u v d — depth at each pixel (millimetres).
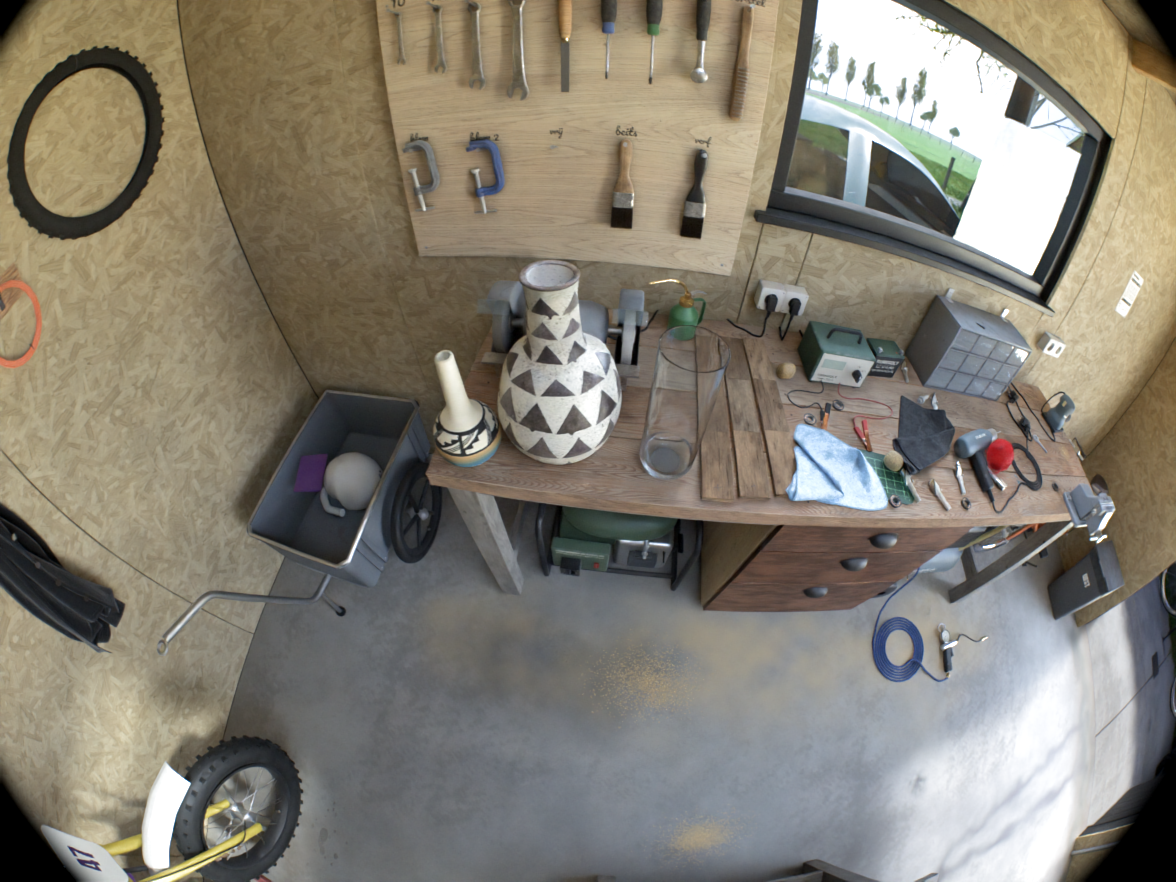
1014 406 931
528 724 1151
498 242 1040
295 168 902
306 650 1244
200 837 313
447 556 1578
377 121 810
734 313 1126
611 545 1626
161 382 859
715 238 945
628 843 847
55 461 451
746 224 921
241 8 481
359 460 1406
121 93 383
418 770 998
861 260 913
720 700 1191
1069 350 844
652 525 1286
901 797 771
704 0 515
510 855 807
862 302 1005
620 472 805
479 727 1133
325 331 1399
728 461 807
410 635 1345
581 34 624
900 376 1008
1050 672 861
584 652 1335
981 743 795
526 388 659
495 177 886
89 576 522
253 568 1298
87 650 431
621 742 1108
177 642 826
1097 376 850
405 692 1194
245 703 1028
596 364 677
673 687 1237
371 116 798
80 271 481
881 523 727
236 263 1112
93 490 587
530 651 1334
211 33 508
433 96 746
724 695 1203
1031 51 286
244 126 776
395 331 1359
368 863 697
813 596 1114
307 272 1194
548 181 897
